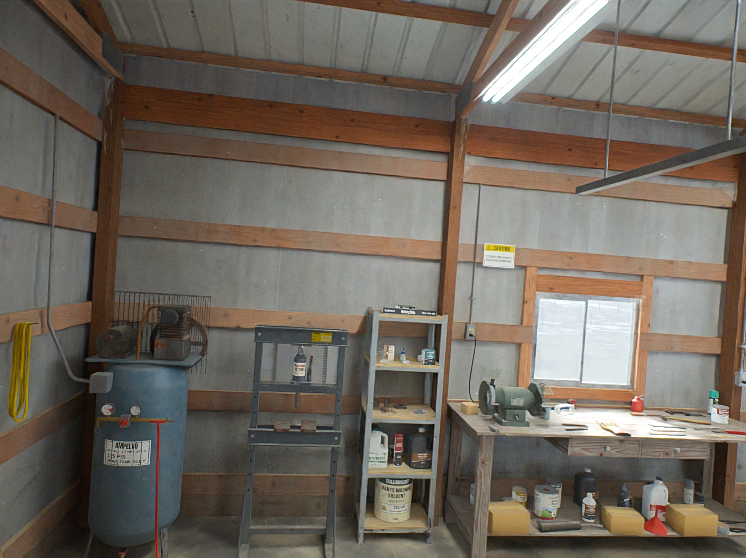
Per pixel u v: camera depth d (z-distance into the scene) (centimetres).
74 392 328.9
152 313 326.1
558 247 398.2
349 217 375.6
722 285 418.0
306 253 371.9
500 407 332.8
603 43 327.5
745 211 400.3
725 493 401.9
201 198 361.1
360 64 354.5
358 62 352.7
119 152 342.9
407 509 351.4
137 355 295.8
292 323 367.6
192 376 362.8
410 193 381.4
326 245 369.8
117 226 348.2
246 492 320.5
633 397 405.0
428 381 379.7
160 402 289.0
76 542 318.9
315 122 363.1
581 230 400.5
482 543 317.9
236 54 350.6
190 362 300.2
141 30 330.2
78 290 324.3
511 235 392.8
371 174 377.1
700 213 414.0
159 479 291.4
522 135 384.1
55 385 302.9
